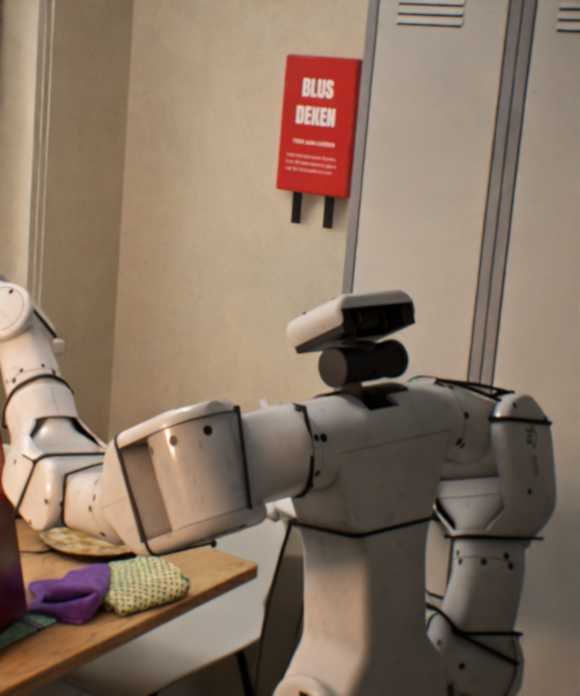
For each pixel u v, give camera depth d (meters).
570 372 2.115
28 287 3.006
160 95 3.127
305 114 2.849
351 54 2.817
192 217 3.106
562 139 2.087
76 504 1.576
